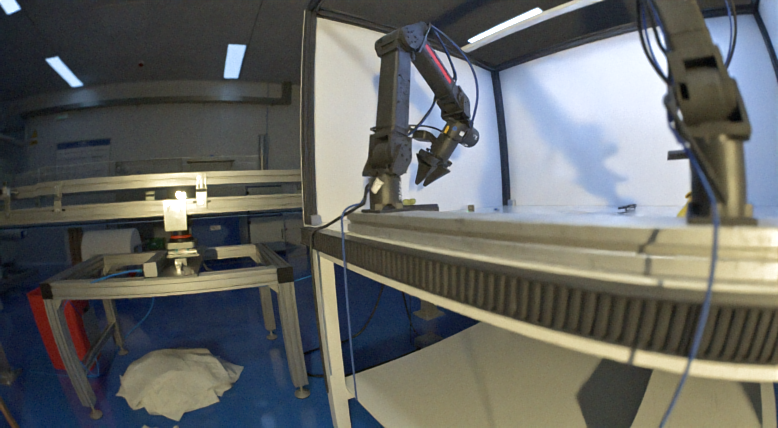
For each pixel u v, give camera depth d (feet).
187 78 12.503
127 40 7.411
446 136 2.429
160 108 12.141
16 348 1.829
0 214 1.400
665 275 0.490
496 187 4.253
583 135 3.205
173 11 6.905
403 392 2.523
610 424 1.409
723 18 1.078
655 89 2.238
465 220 1.102
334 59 2.819
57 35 4.663
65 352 1.678
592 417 1.586
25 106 6.803
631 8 6.488
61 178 8.915
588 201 3.222
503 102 4.259
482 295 0.881
